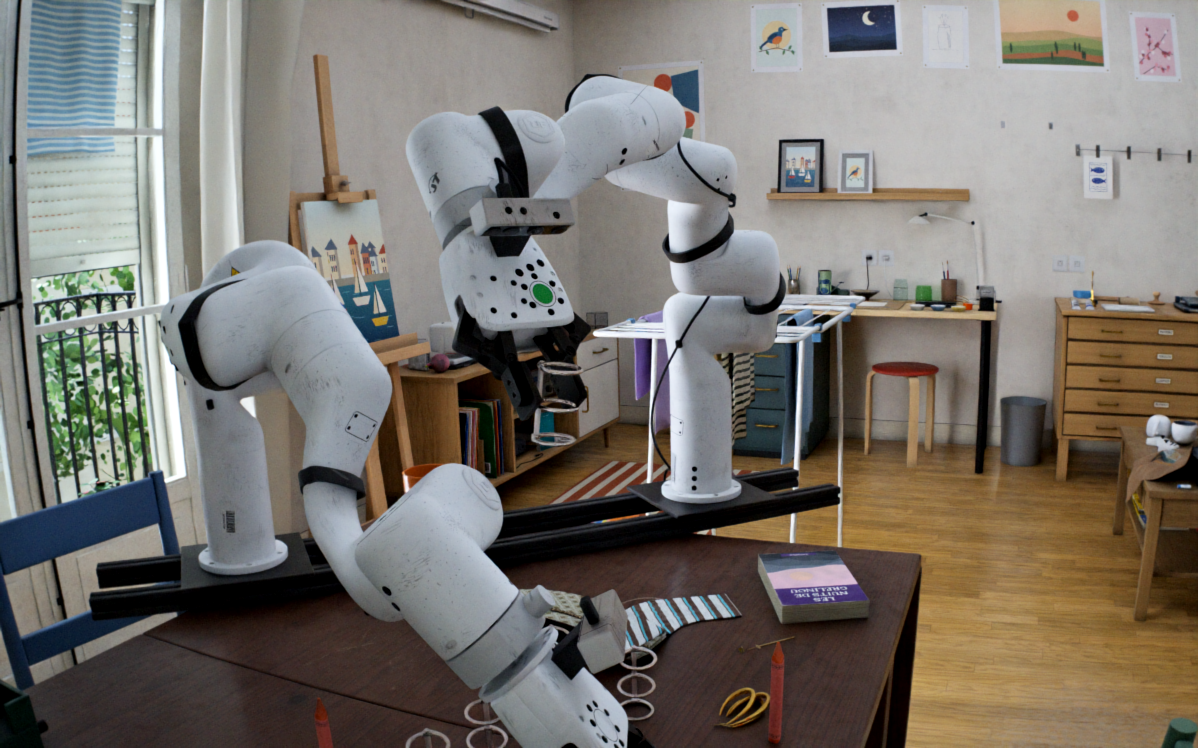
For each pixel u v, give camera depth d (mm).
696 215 1313
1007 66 4498
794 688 964
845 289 4971
